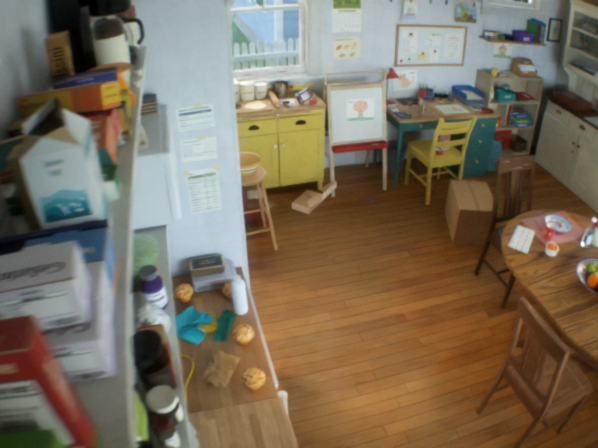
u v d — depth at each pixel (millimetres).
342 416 2682
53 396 312
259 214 4188
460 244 4012
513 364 2294
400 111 4524
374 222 4290
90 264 524
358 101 4321
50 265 427
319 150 4454
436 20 4423
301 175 4571
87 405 434
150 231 1595
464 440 2490
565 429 2457
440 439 2512
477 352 3034
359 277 3692
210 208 2165
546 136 5042
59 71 998
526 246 2744
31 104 921
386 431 2583
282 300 3497
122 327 525
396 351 3081
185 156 1986
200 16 1665
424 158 4375
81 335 434
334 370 2968
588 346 2066
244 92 4233
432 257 3875
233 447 1569
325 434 2583
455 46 4629
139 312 1173
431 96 4813
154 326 1127
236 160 2063
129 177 813
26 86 1050
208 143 1981
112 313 531
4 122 887
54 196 566
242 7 4031
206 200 2136
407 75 4720
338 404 2754
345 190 4741
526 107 5204
